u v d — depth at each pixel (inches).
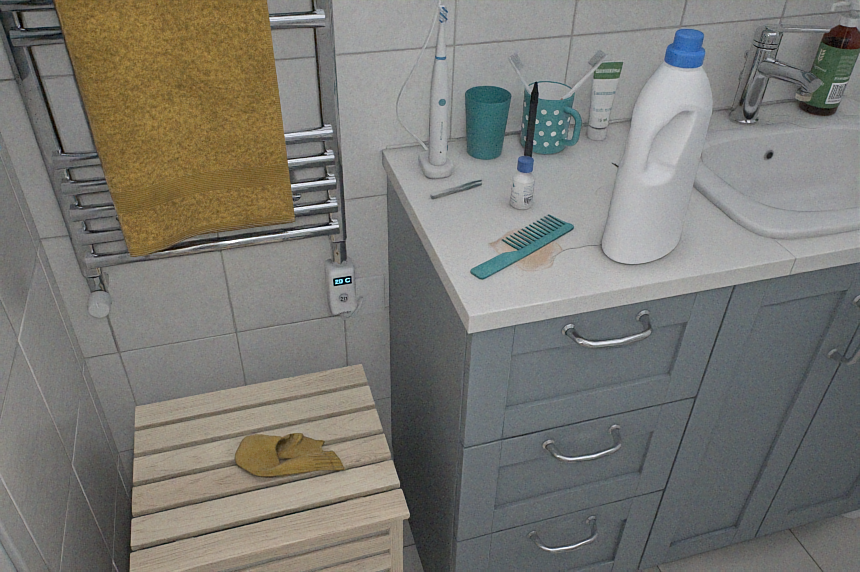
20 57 36.13
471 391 38.43
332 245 48.31
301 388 48.70
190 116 39.19
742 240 40.19
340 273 49.17
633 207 35.91
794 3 50.76
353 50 43.58
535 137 47.17
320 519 40.72
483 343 36.55
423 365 47.52
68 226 41.98
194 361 53.85
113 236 42.50
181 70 37.64
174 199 41.30
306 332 55.34
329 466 43.32
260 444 43.66
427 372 46.69
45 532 37.02
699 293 39.13
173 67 37.40
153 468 43.24
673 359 42.31
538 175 45.53
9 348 36.09
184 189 41.36
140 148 38.75
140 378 53.33
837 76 51.70
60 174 40.07
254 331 53.83
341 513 41.06
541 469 45.12
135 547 39.34
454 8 43.89
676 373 42.78
